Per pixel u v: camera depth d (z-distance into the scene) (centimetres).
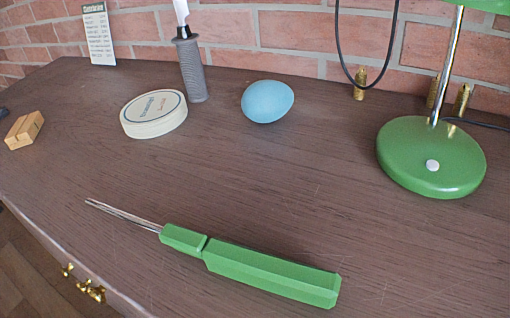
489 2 15.5
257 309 21.8
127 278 24.6
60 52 85.2
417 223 26.2
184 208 30.6
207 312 21.9
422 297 20.8
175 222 29.2
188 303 22.6
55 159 39.9
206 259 23.0
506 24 31.1
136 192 33.1
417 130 33.8
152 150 39.0
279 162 34.7
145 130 40.4
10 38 97.6
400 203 28.3
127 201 32.1
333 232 26.6
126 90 55.2
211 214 29.7
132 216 26.6
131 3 59.1
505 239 23.2
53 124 48.6
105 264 25.8
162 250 26.8
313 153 35.4
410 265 23.1
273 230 27.5
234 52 55.8
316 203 29.5
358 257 24.4
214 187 32.6
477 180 27.0
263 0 46.2
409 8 36.7
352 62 46.5
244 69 56.3
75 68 71.8
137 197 32.4
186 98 49.4
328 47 46.6
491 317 18.3
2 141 46.7
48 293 109.8
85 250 27.2
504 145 33.0
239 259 22.2
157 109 42.6
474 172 27.7
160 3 55.9
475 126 36.6
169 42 62.0
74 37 76.5
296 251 25.5
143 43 65.8
